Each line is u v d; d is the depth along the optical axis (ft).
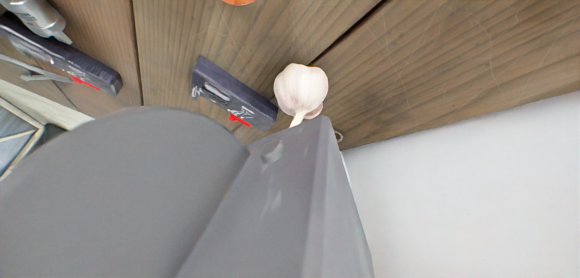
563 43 0.371
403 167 0.903
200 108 0.969
